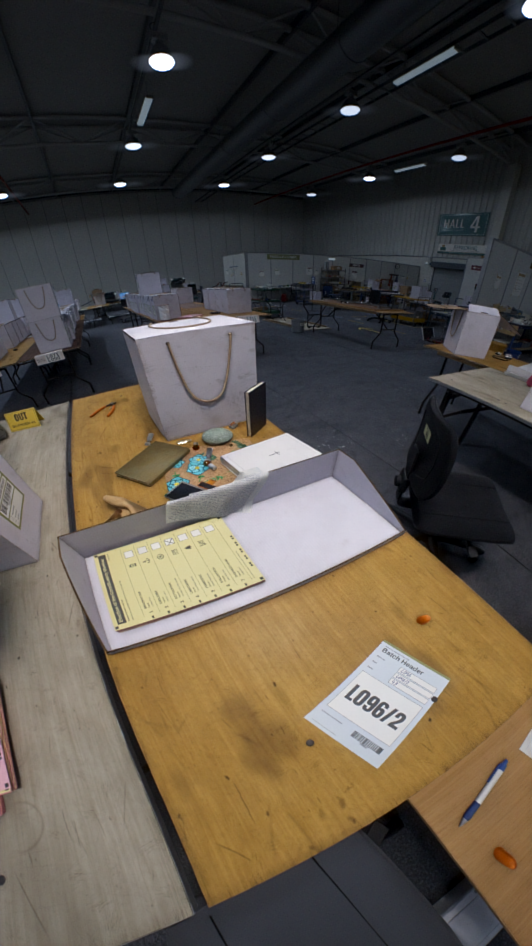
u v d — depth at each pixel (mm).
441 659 382
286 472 685
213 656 423
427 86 3394
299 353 4055
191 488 771
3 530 494
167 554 581
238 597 518
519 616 969
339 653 417
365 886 193
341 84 3698
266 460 805
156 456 870
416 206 9829
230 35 2031
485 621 427
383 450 2050
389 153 7375
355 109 3575
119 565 557
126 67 2919
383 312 3710
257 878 141
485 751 257
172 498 742
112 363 4152
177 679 386
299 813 205
